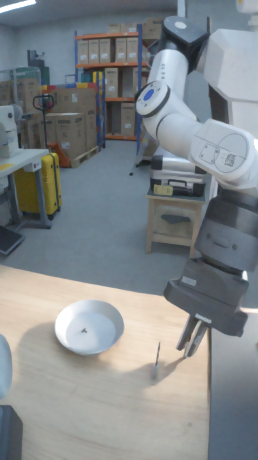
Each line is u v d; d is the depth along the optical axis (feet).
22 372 1.099
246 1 1.483
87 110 15.286
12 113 6.625
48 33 21.001
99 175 13.460
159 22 12.208
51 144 13.663
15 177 8.542
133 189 11.664
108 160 16.155
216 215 1.003
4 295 1.553
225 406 0.934
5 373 0.514
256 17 1.572
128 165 15.135
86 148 16.129
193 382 1.063
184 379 1.080
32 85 13.852
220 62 1.720
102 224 8.785
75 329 1.311
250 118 1.894
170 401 0.989
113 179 12.882
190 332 1.139
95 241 7.848
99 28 19.908
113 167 14.760
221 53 1.683
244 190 0.957
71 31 20.519
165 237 6.941
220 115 2.028
